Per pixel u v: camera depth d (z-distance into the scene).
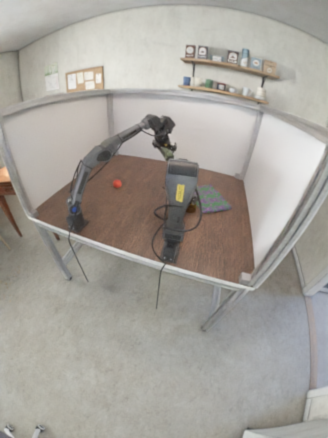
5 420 0.408
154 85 1.664
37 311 1.136
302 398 0.638
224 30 1.045
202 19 1.018
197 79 1.376
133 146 1.529
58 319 1.122
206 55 1.216
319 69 0.893
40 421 0.529
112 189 1.126
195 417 0.694
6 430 0.315
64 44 1.446
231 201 1.101
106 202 1.016
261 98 1.279
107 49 1.462
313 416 0.427
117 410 0.715
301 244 1.615
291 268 1.571
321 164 0.311
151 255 0.748
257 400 0.729
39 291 1.266
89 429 0.582
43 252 1.575
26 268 1.412
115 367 0.928
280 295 1.345
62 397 0.715
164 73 1.544
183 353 1.024
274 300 1.312
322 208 1.335
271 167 0.758
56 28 1.215
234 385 0.838
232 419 0.654
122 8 1.029
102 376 0.873
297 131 0.502
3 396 0.561
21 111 0.639
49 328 1.057
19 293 1.217
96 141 1.345
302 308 1.226
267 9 0.603
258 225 0.805
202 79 1.481
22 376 0.741
